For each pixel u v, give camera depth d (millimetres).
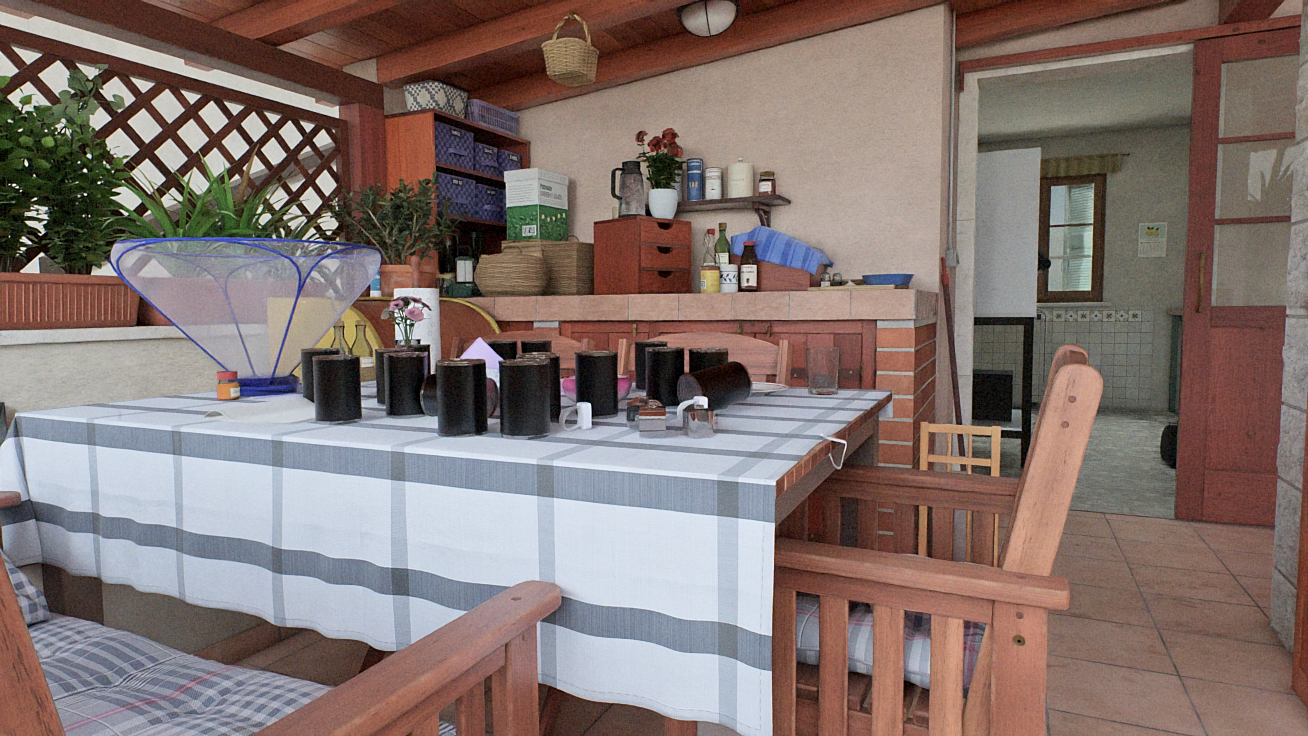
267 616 1184
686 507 870
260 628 2176
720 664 870
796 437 1095
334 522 1105
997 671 941
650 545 895
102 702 963
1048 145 7011
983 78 3631
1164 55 3322
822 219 3314
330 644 2218
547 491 950
